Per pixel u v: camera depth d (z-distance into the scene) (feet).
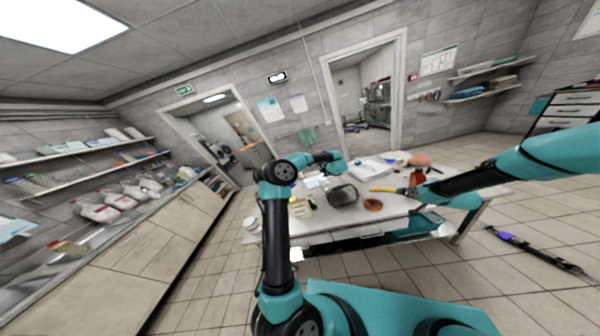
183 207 5.640
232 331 3.102
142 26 3.199
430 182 1.262
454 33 5.248
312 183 3.710
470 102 6.884
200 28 3.778
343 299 1.417
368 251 3.808
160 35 3.599
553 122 4.735
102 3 2.510
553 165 0.610
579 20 4.408
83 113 5.343
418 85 6.274
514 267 2.777
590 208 3.290
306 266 3.910
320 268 3.762
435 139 8.100
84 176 4.798
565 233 3.018
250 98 6.240
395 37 5.229
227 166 15.871
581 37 4.464
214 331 3.190
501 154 0.775
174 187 5.996
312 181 3.806
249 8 3.621
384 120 13.189
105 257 3.365
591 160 0.526
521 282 2.581
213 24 3.779
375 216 2.278
